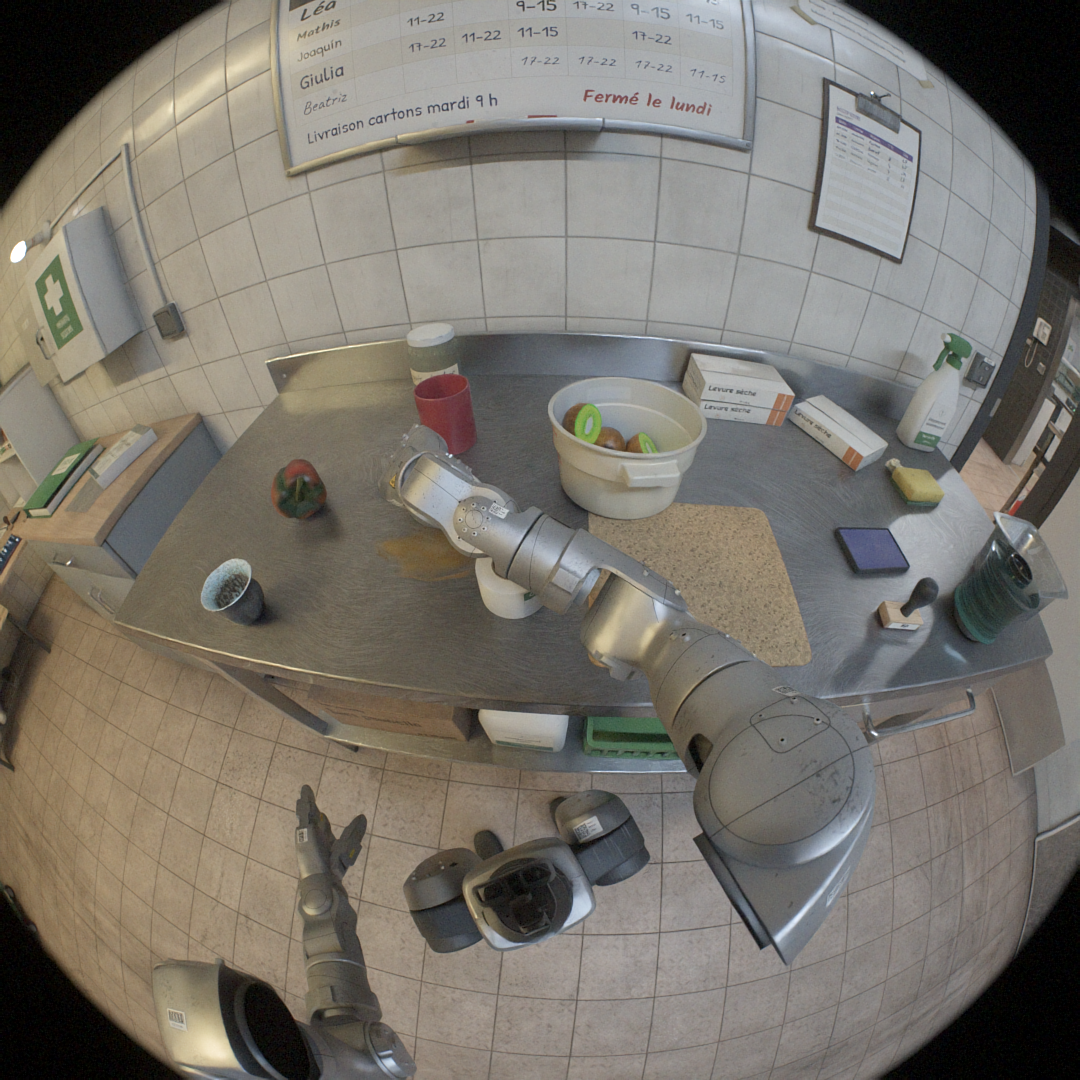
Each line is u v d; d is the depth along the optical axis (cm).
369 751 112.8
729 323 63.6
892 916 59.5
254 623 40.7
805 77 22.7
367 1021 15.4
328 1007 15.9
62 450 82.9
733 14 16.0
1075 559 56.6
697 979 64.2
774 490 51.9
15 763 74.2
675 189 46.5
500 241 56.9
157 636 39.3
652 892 83.8
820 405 61.6
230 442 94.4
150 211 40.7
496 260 59.6
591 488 45.4
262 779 103.8
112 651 130.8
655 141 40.5
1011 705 84.6
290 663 37.6
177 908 66.7
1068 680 53.0
